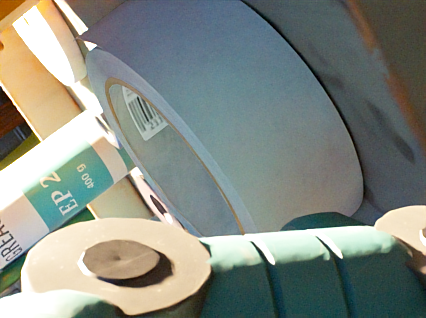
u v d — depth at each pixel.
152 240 0.121
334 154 0.261
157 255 0.116
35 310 0.104
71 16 0.469
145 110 0.327
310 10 0.235
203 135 0.245
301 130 0.254
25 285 0.111
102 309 0.103
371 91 0.235
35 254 0.116
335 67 0.244
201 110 0.247
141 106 0.325
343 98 0.253
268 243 0.123
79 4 0.438
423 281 0.119
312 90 0.255
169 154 0.338
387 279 0.118
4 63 0.601
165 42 0.260
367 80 0.233
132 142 0.330
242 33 0.258
